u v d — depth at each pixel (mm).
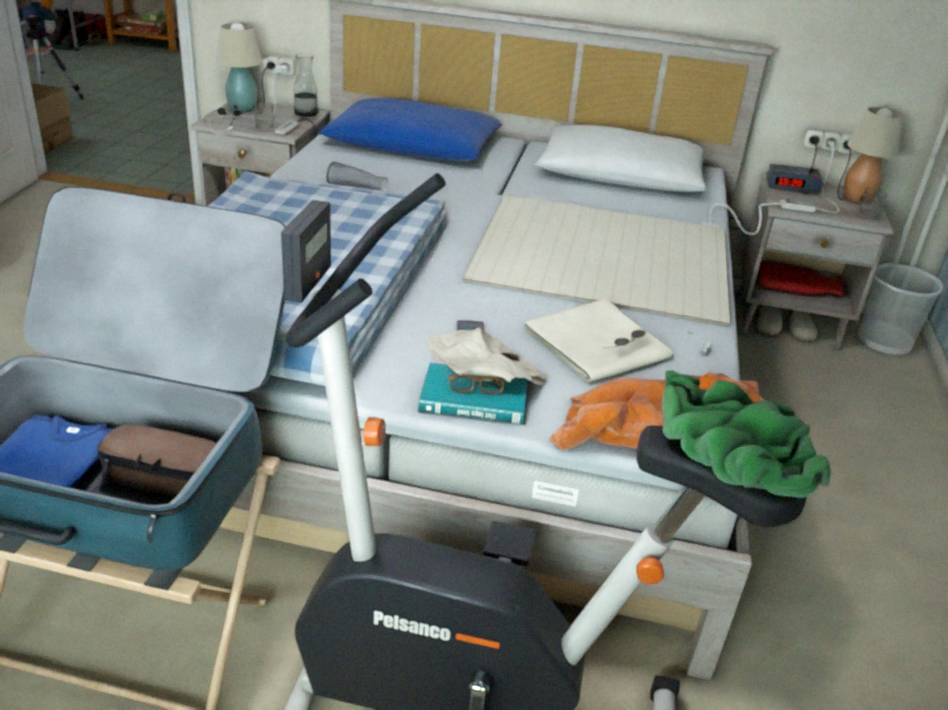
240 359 1856
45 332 1920
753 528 2569
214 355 1864
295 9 3603
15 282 3453
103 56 6205
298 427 2027
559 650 1682
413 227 2545
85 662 2019
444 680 1750
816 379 3281
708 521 1910
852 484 2773
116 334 1897
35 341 1922
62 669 1998
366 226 2527
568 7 3372
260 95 3834
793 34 3249
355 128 3272
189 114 3942
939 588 2415
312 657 1804
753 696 2076
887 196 3480
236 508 2147
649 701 2045
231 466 1727
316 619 1737
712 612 1986
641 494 1914
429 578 1643
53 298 1922
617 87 3424
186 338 1875
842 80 3294
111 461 1766
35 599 2159
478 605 1616
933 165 3381
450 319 2326
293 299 1344
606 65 3390
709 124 3421
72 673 1991
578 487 1939
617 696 2050
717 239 2849
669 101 3409
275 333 1846
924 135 3331
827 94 3332
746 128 3402
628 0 3312
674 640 2201
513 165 3358
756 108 3416
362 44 3552
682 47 3299
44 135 4572
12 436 1848
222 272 1873
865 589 2394
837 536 2565
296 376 1984
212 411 1873
